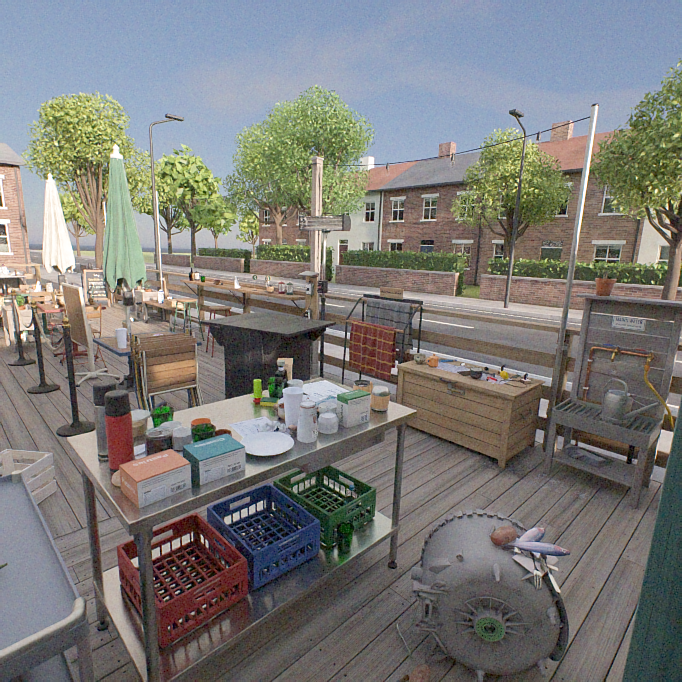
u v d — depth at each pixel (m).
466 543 1.639
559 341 3.361
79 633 0.816
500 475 3.151
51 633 0.726
